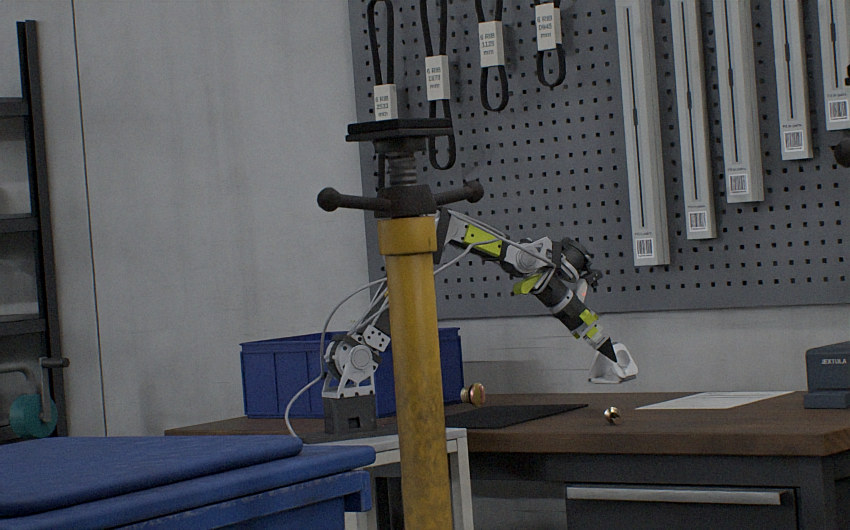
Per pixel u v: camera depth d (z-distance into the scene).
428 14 4.775
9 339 5.808
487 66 4.610
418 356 2.286
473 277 4.740
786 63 4.171
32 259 5.726
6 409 5.834
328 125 5.014
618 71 4.459
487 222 4.705
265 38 5.127
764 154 4.249
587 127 4.518
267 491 2.658
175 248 5.371
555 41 4.493
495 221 4.691
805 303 4.210
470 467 3.982
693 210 4.329
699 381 4.402
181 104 5.325
